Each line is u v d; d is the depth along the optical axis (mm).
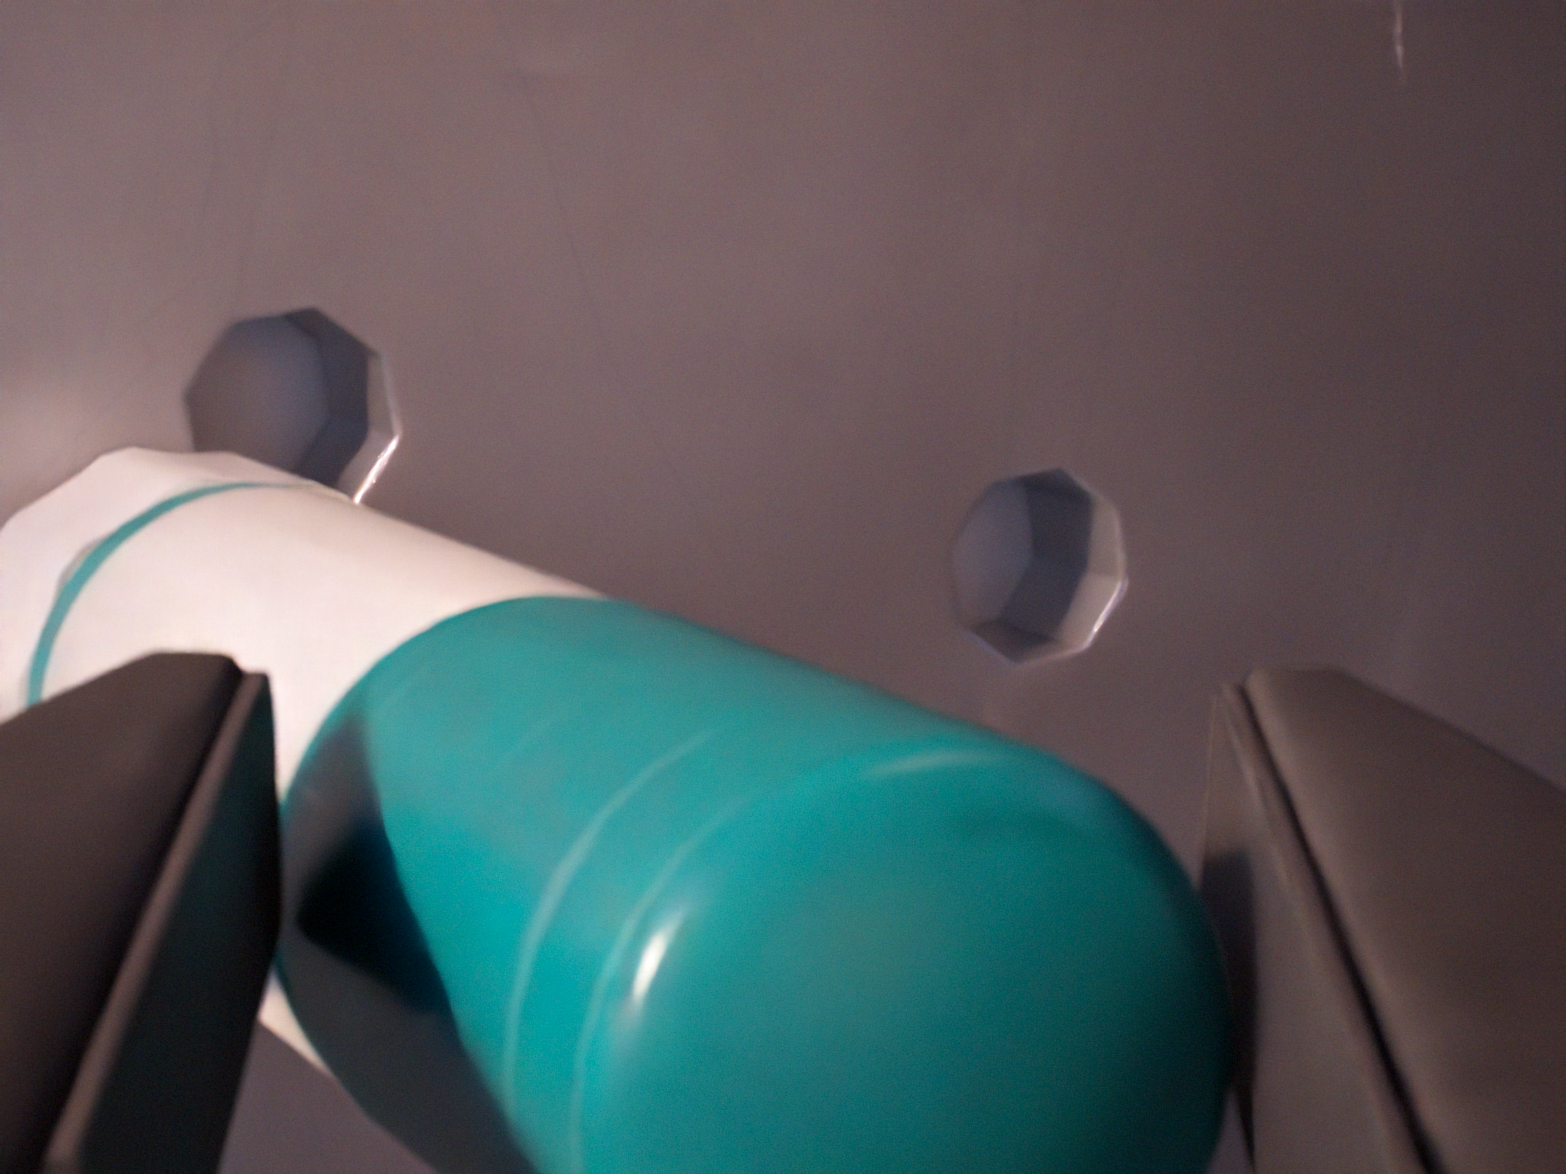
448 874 132
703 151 219
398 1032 135
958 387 228
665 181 218
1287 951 122
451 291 213
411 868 135
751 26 219
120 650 176
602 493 219
